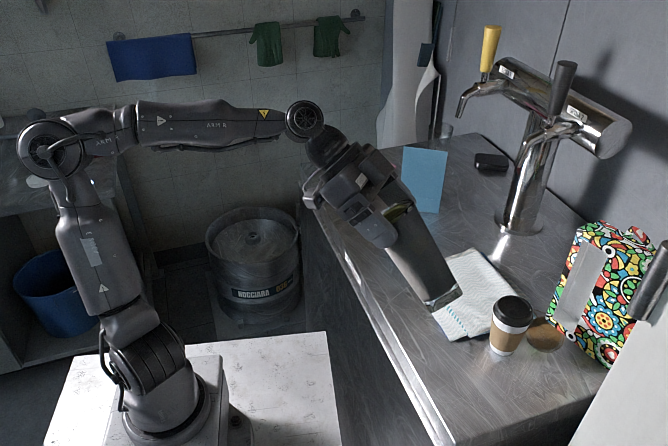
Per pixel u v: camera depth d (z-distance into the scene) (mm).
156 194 2231
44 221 2131
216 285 2145
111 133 584
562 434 898
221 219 2182
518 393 826
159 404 694
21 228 2054
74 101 1889
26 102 1837
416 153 1123
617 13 1029
